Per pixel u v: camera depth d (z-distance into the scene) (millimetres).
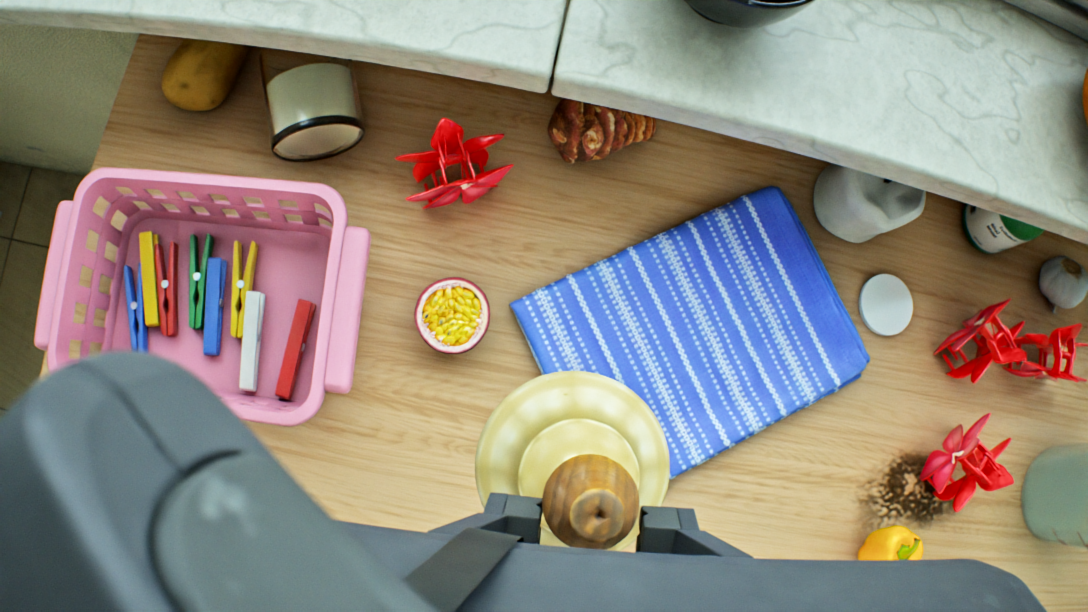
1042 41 511
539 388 332
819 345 595
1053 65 508
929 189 503
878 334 618
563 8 474
